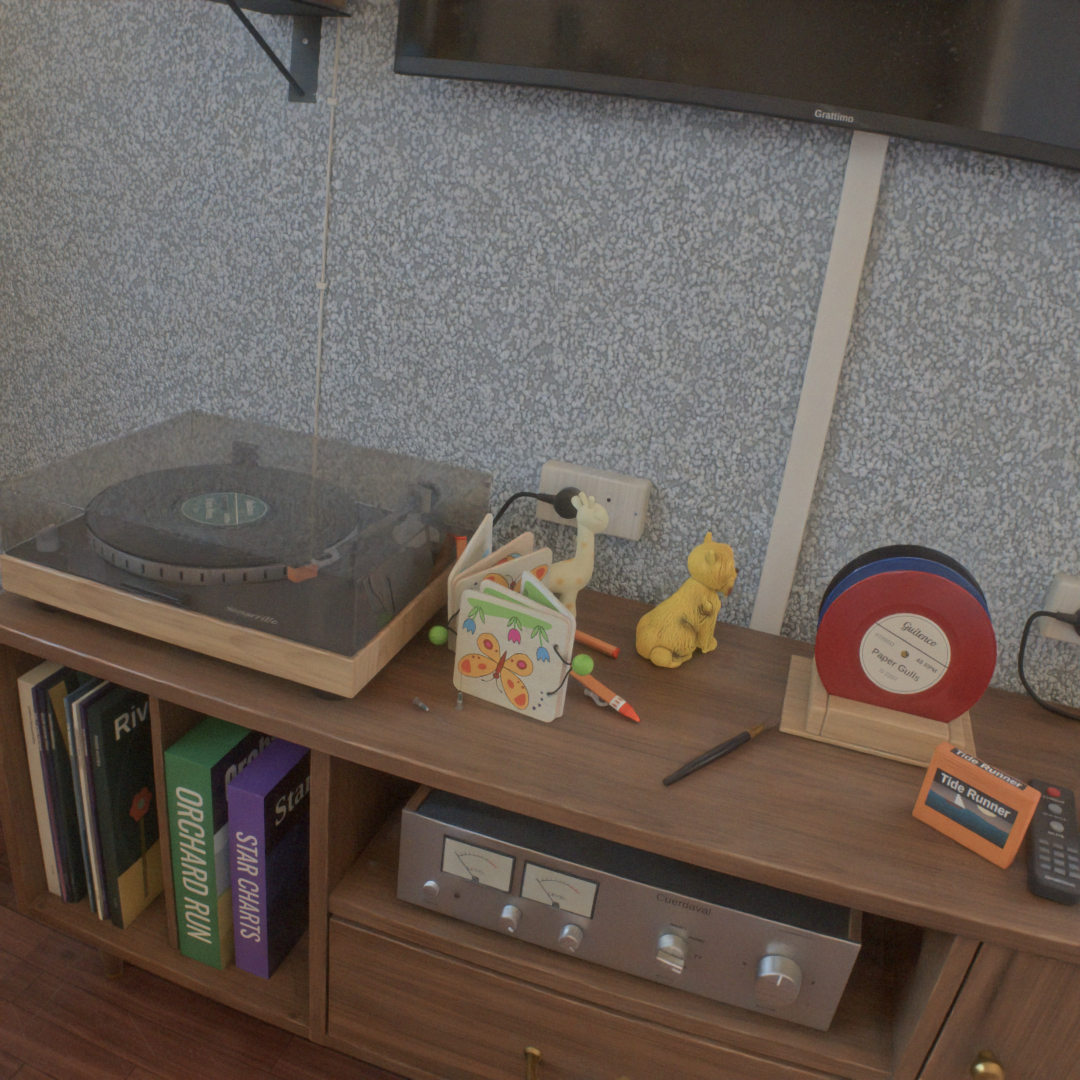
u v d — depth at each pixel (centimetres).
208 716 105.5
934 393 105.3
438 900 93.3
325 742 86.5
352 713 89.7
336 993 99.6
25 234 134.9
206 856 102.3
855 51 89.3
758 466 114.5
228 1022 117.8
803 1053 84.1
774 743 93.4
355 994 98.7
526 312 116.6
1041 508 105.9
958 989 77.5
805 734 94.7
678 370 113.4
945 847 81.0
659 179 106.6
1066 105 85.0
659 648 104.3
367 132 114.5
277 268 124.5
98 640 95.4
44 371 142.1
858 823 83.0
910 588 89.7
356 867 99.6
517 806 82.4
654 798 83.4
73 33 121.5
